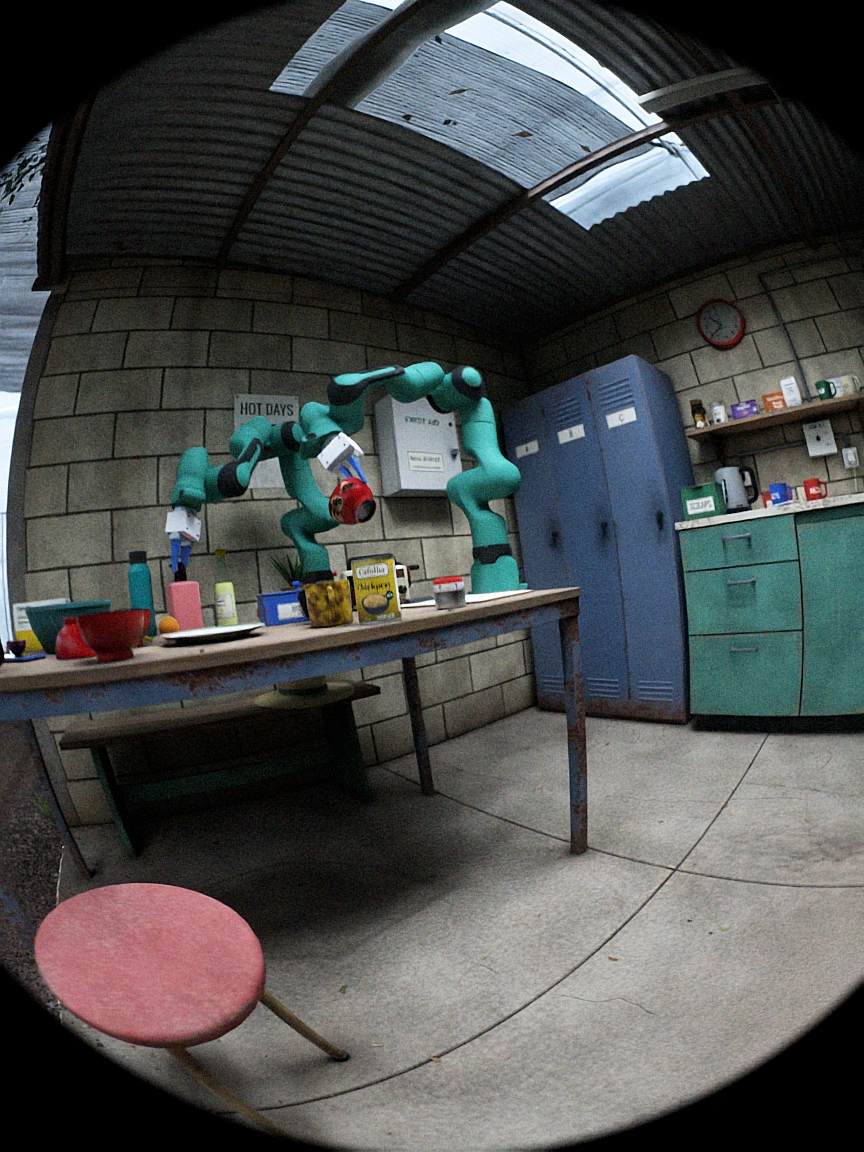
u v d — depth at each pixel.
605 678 2.143
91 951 0.203
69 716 1.201
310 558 1.643
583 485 2.160
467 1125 0.193
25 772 1.471
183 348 1.580
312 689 1.545
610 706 2.123
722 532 1.556
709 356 1.874
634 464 1.923
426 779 1.609
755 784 1.104
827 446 1.406
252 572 1.743
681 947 0.556
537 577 2.448
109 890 0.334
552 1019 0.458
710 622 1.624
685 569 1.705
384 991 0.592
